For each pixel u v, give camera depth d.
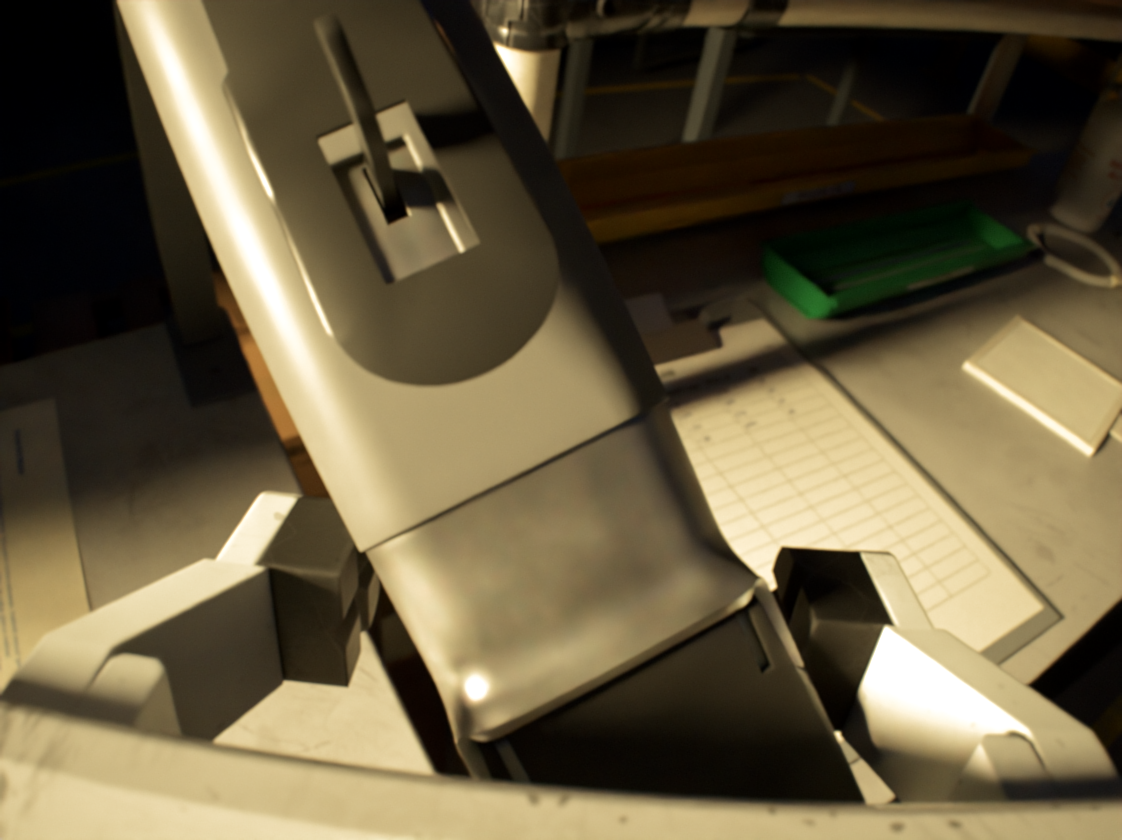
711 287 0.609
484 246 0.068
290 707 0.359
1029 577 0.437
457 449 0.078
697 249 0.648
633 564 0.083
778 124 3.192
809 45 4.164
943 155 0.885
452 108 0.070
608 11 0.275
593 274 0.083
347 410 0.078
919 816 0.052
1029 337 0.617
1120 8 0.469
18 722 0.050
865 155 0.835
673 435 0.086
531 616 0.081
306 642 0.088
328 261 0.066
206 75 0.079
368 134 0.065
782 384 0.529
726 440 0.482
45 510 0.414
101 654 0.066
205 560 0.082
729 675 0.082
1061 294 0.694
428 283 0.067
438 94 0.070
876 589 0.090
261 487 0.451
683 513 0.084
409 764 0.348
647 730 0.080
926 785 0.080
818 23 0.340
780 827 0.050
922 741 0.080
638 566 0.083
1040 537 0.462
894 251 0.690
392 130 0.080
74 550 0.399
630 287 0.594
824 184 0.694
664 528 0.083
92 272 1.911
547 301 0.067
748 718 0.082
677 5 0.288
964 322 0.629
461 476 0.078
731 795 0.081
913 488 0.473
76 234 2.024
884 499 0.463
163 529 0.419
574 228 0.084
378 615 0.971
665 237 0.655
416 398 0.078
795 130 0.771
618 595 0.083
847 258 0.665
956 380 0.568
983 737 0.067
